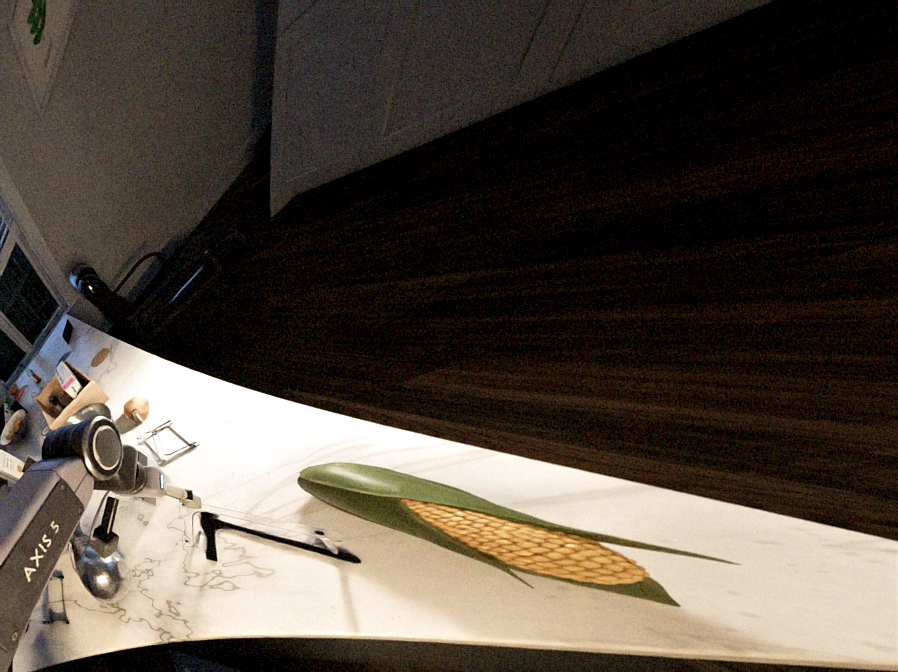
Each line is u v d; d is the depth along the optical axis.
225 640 0.677
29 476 0.162
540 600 0.302
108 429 0.169
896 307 0.795
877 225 0.846
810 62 1.004
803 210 0.890
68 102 1.966
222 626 0.399
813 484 0.740
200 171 2.259
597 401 0.862
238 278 1.765
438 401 0.976
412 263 1.213
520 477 0.331
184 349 1.793
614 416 0.843
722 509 0.293
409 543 0.341
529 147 1.211
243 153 2.255
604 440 0.832
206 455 0.512
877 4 1.005
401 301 1.165
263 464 0.444
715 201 0.950
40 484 0.140
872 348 0.782
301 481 0.377
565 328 0.942
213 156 2.233
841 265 0.837
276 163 1.670
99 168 2.130
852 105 0.940
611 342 0.898
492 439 0.896
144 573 0.500
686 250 0.927
